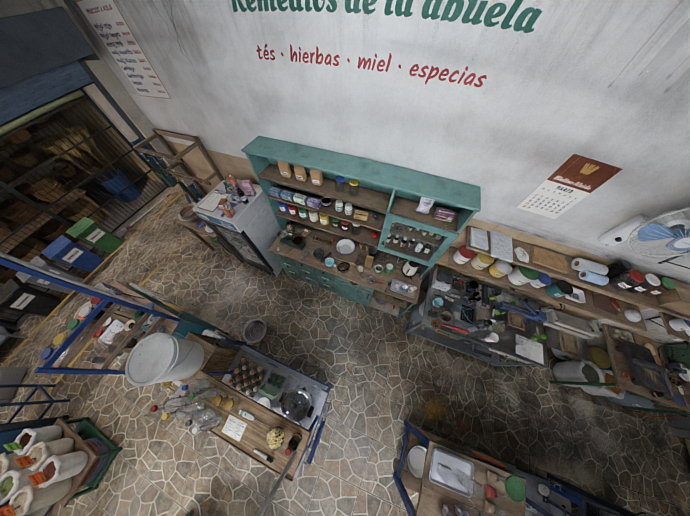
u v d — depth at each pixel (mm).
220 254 3364
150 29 1204
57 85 1359
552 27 670
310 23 940
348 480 1889
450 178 1365
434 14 769
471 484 1309
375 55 961
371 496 1822
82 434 1891
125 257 3309
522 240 1548
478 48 806
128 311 1979
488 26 738
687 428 1865
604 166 949
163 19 1127
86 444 1717
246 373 1669
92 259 3090
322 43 996
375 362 2498
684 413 1644
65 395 2167
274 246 2399
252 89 1348
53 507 1609
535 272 1584
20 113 1229
